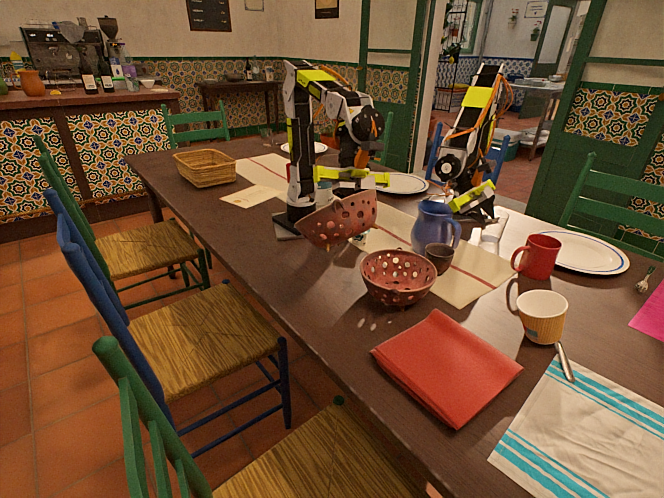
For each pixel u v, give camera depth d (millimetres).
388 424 572
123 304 1970
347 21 4098
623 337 757
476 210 955
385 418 581
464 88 7864
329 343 723
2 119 2257
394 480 782
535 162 4592
